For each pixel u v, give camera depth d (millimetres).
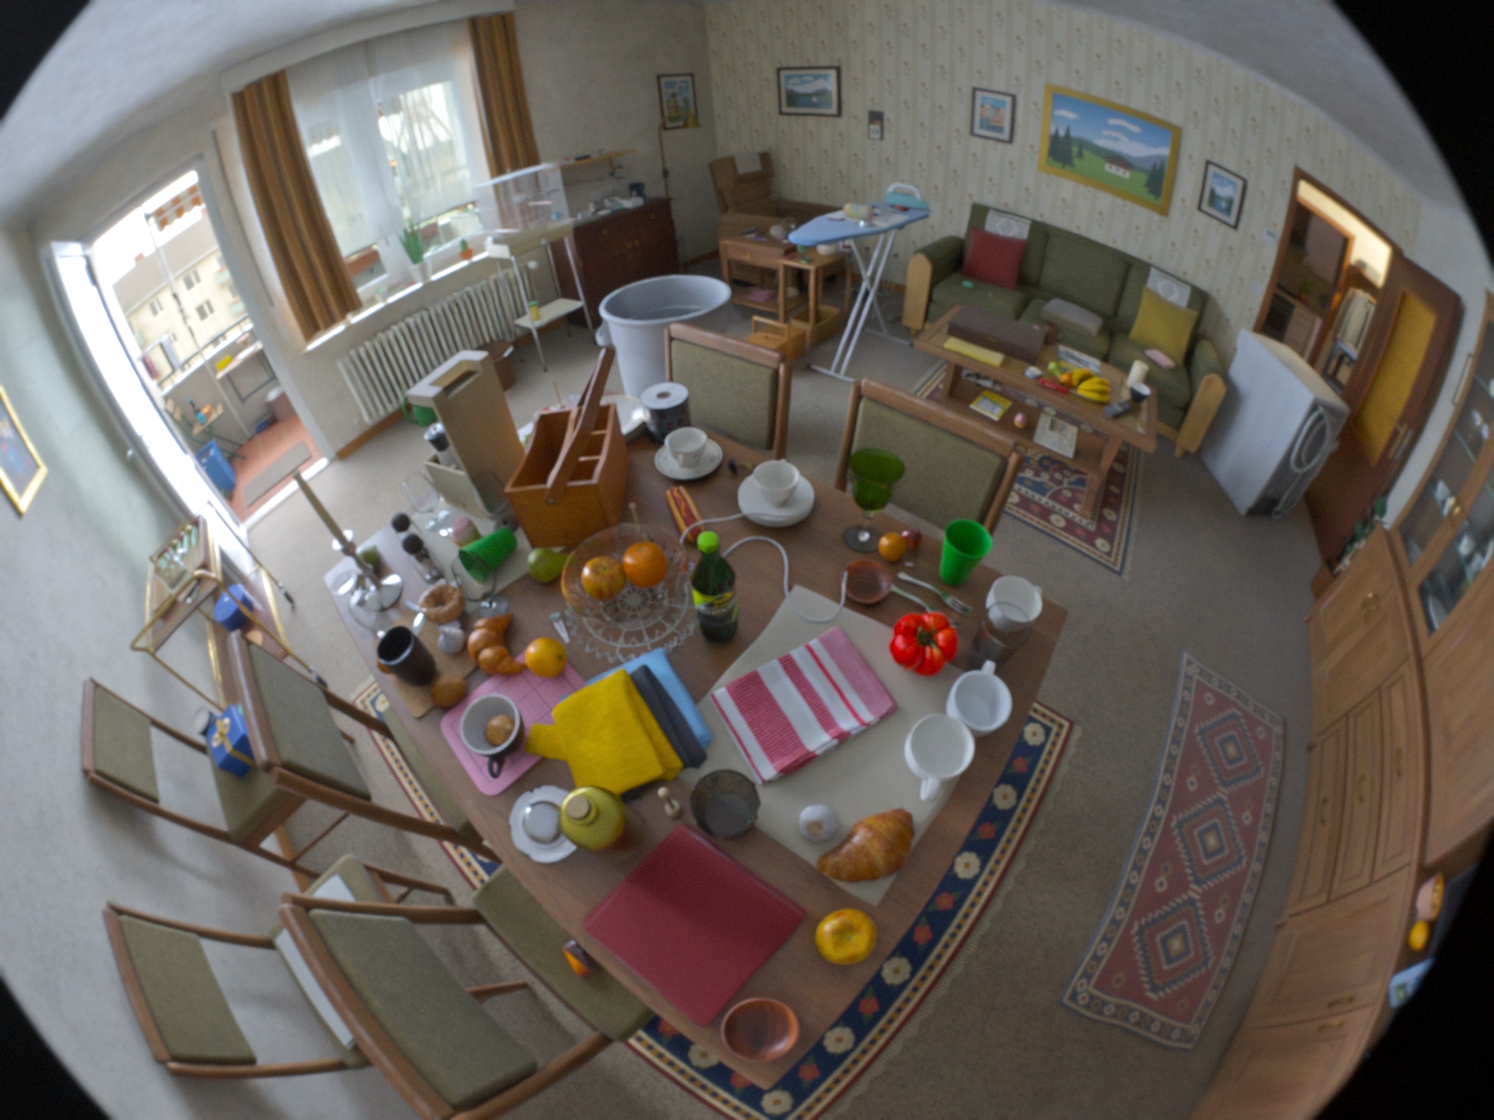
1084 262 2320
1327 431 1227
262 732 541
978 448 865
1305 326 2655
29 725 302
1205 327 2056
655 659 769
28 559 478
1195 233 1737
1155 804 1089
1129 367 2088
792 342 2766
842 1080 765
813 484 1044
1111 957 818
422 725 740
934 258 2586
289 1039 467
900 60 2245
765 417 1163
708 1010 448
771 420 1163
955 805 603
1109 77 1439
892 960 983
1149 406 1617
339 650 1757
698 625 841
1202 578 1623
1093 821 1124
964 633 783
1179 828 1010
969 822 583
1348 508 1288
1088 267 2317
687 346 1197
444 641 798
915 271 2675
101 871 321
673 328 1200
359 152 1756
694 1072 816
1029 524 1916
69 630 610
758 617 843
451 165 2243
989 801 1235
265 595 1672
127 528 1240
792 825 615
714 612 725
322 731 718
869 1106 699
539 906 774
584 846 509
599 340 2024
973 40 1828
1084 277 2370
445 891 1143
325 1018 527
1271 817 879
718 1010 447
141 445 1215
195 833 758
